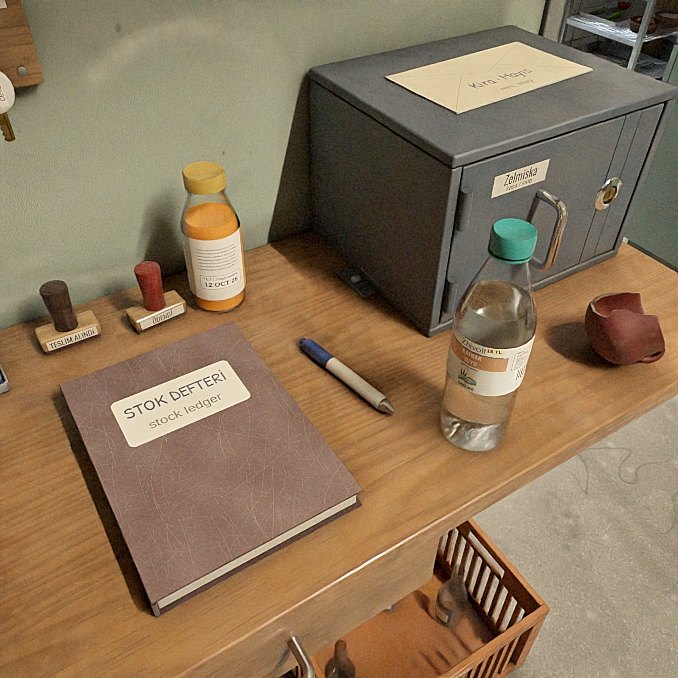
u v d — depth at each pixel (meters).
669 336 0.701
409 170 0.614
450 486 0.552
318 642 0.566
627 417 0.627
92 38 0.587
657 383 0.647
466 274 0.663
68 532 0.516
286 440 0.558
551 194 0.637
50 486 0.548
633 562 1.438
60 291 0.634
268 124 0.733
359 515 0.530
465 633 1.305
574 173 0.662
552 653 1.290
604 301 0.674
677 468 1.631
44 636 0.456
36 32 0.561
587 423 0.607
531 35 0.794
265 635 0.471
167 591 0.456
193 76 0.656
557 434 0.597
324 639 0.570
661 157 2.016
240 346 0.646
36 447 0.579
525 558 1.441
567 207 0.691
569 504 1.547
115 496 0.514
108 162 0.660
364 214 0.716
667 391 0.646
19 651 0.449
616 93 0.659
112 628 0.460
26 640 0.454
